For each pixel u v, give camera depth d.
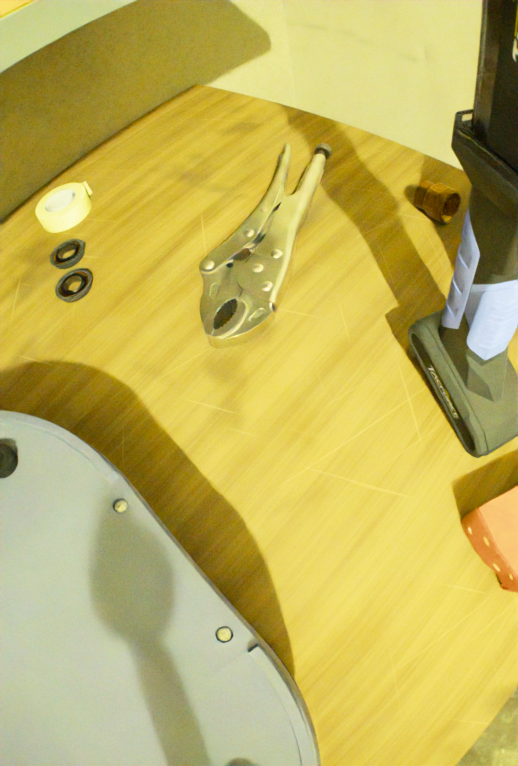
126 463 0.322
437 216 0.375
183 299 0.382
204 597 0.189
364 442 0.307
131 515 0.210
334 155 0.451
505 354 0.269
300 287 0.373
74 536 0.205
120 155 0.504
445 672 0.232
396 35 0.520
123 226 0.438
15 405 0.357
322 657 0.248
